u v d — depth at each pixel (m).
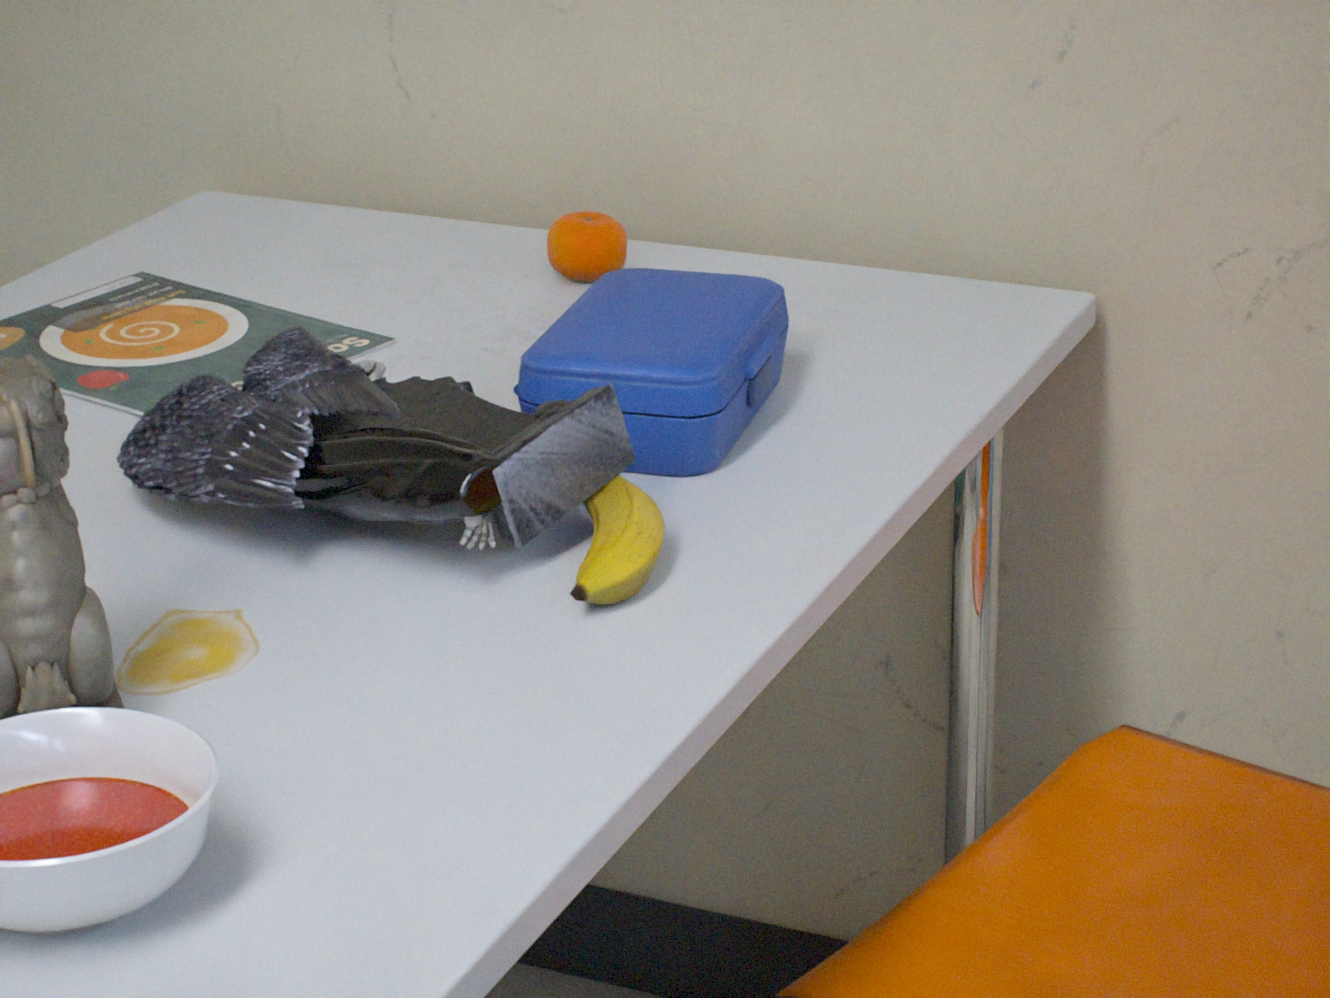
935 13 2.019
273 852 1.282
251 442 1.627
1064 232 2.040
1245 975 1.669
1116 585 2.129
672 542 1.610
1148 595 2.121
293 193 2.322
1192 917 1.734
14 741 1.284
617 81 2.152
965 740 2.110
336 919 1.225
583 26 2.147
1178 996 1.650
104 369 1.904
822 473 1.706
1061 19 1.980
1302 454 2.025
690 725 1.394
